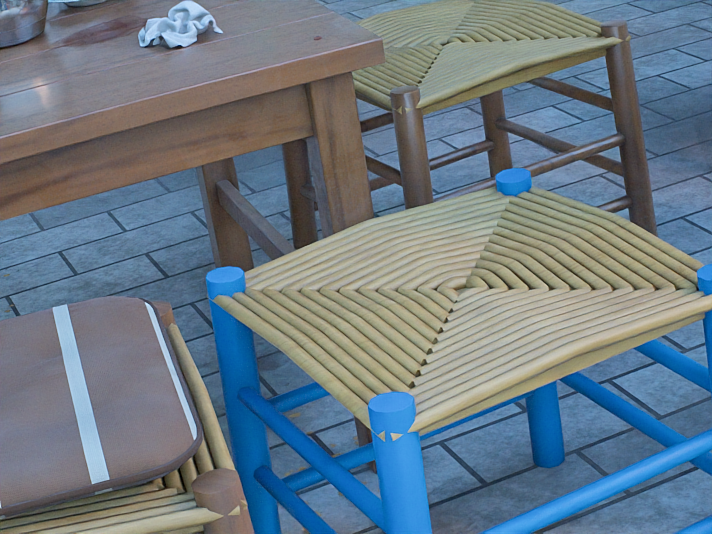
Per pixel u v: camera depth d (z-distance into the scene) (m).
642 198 1.848
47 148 1.302
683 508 1.429
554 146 1.970
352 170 1.437
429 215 1.364
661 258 1.223
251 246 2.135
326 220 1.464
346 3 3.224
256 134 1.404
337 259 1.309
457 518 1.471
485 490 1.508
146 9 1.600
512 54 1.744
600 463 1.520
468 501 1.495
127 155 1.367
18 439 1.024
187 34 1.447
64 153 1.345
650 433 1.326
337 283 1.275
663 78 2.521
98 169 1.361
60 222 2.325
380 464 1.069
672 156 2.211
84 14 1.623
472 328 1.161
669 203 2.063
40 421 1.055
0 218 1.344
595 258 1.241
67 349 1.148
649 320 1.130
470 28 1.870
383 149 2.403
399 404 1.056
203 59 1.397
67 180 1.355
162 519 0.986
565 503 1.152
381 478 1.075
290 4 1.528
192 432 1.019
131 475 0.984
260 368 1.807
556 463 1.525
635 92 1.801
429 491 1.521
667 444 1.306
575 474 1.509
